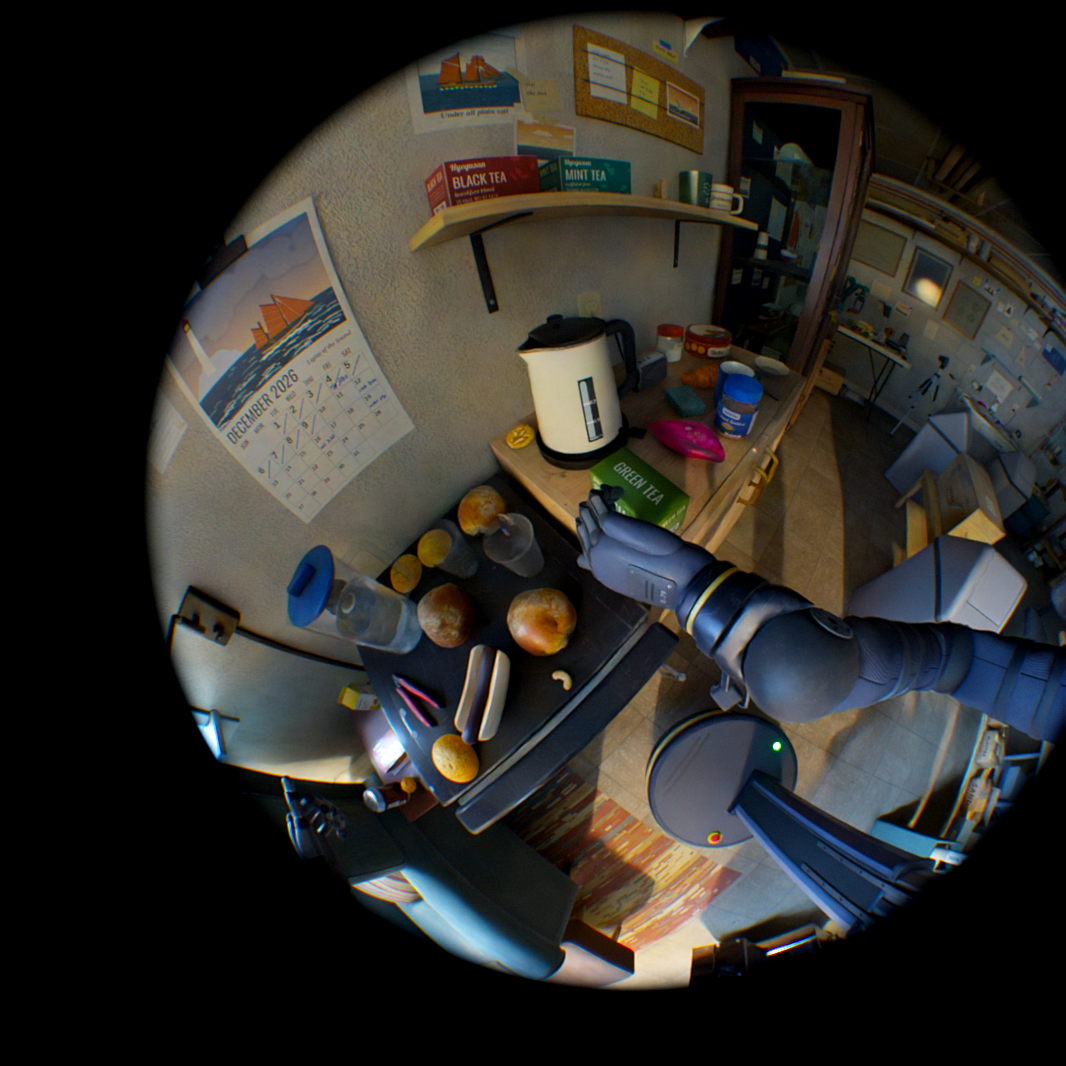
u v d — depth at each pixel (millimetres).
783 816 314
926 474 1130
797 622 123
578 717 295
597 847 520
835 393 2276
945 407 1590
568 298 476
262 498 173
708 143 345
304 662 280
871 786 517
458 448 484
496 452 529
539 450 482
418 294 262
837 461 1716
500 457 529
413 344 304
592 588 406
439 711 274
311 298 133
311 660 299
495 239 290
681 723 801
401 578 368
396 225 165
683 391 567
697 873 416
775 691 107
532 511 490
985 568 374
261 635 178
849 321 1750
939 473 1149
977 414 1099
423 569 414
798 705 97
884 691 108
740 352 766
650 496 346
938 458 1133
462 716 247
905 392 1924
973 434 1452
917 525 1209
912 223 749
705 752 623
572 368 337
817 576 1221
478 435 508
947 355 1328
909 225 820
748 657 134
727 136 343
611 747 816
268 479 176
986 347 923
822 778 624
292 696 236
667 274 631
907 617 637
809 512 1458
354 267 160
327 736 335
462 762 214
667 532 193
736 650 147
